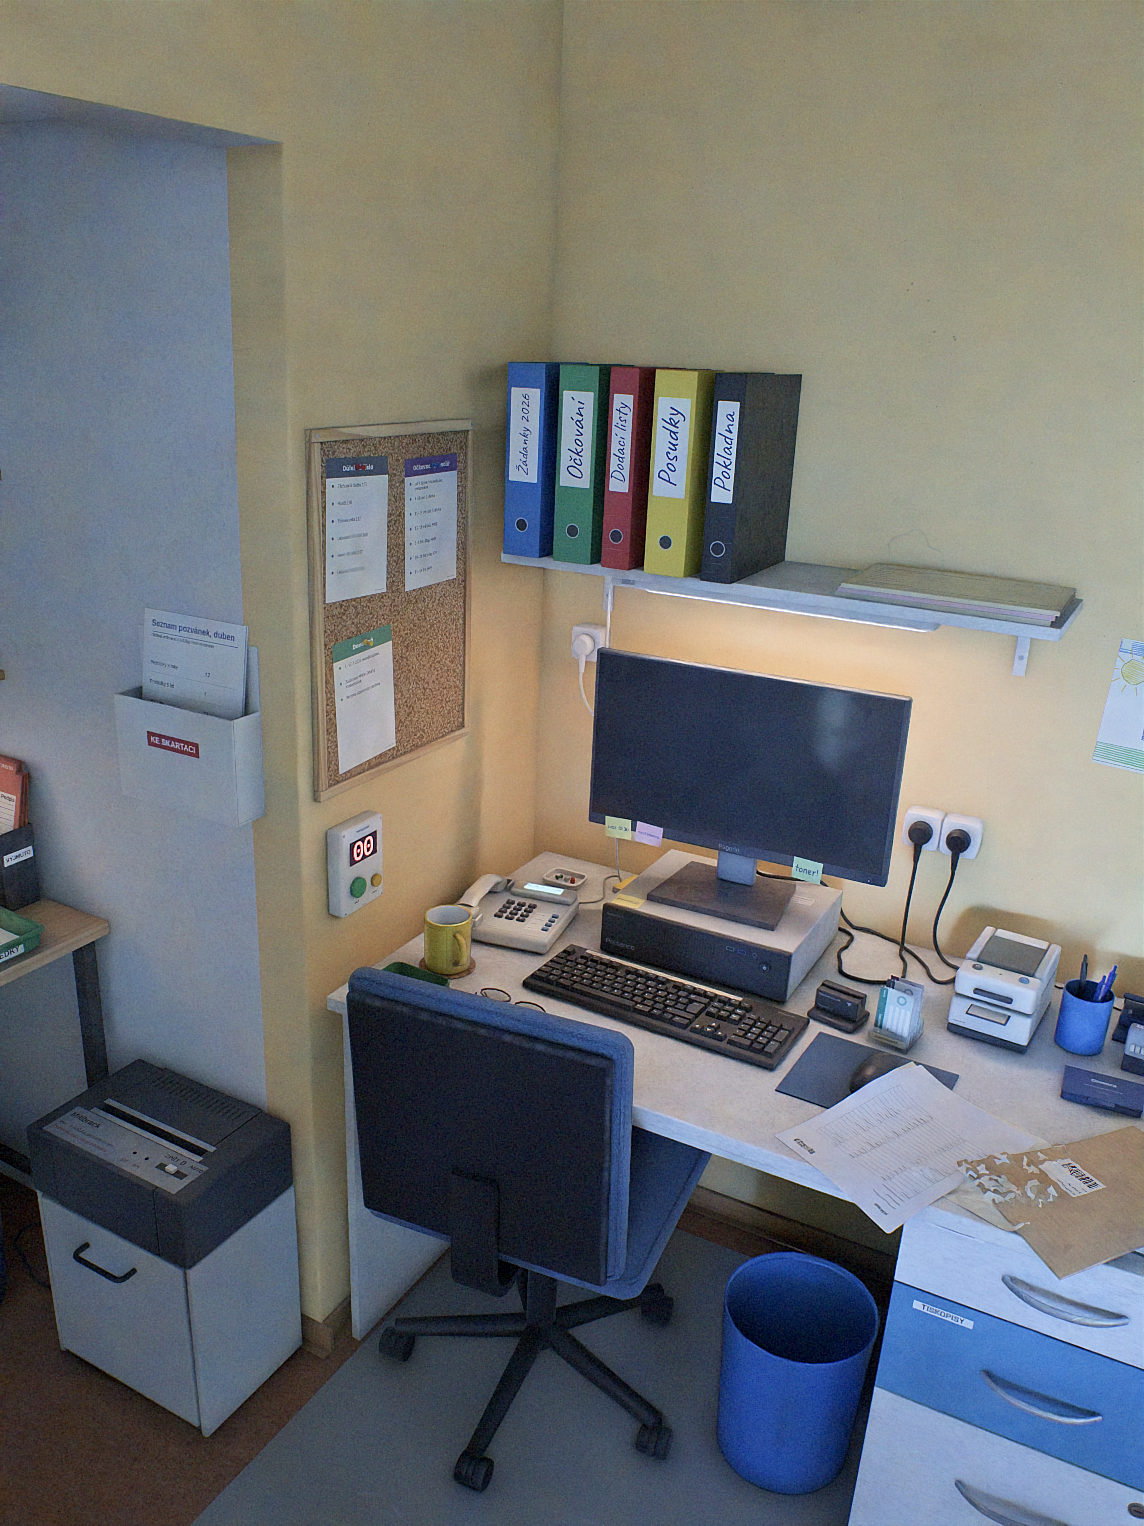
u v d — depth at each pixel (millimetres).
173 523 1827
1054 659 1960
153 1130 1993
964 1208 1517
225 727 1799
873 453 2012
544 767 2503
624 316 2157
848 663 2131
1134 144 1708
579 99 2087
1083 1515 1570
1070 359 1828
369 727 1955
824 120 1904
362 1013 1694
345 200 1678
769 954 1962
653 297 2121
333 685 1853
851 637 2115
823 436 2044
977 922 2143
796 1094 1738
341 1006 1939
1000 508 1937
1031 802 2040
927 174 1854
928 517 1996
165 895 2070
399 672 2000
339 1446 1990
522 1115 1646
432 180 1838
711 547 1890
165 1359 1961
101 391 1827
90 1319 2044
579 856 2521
